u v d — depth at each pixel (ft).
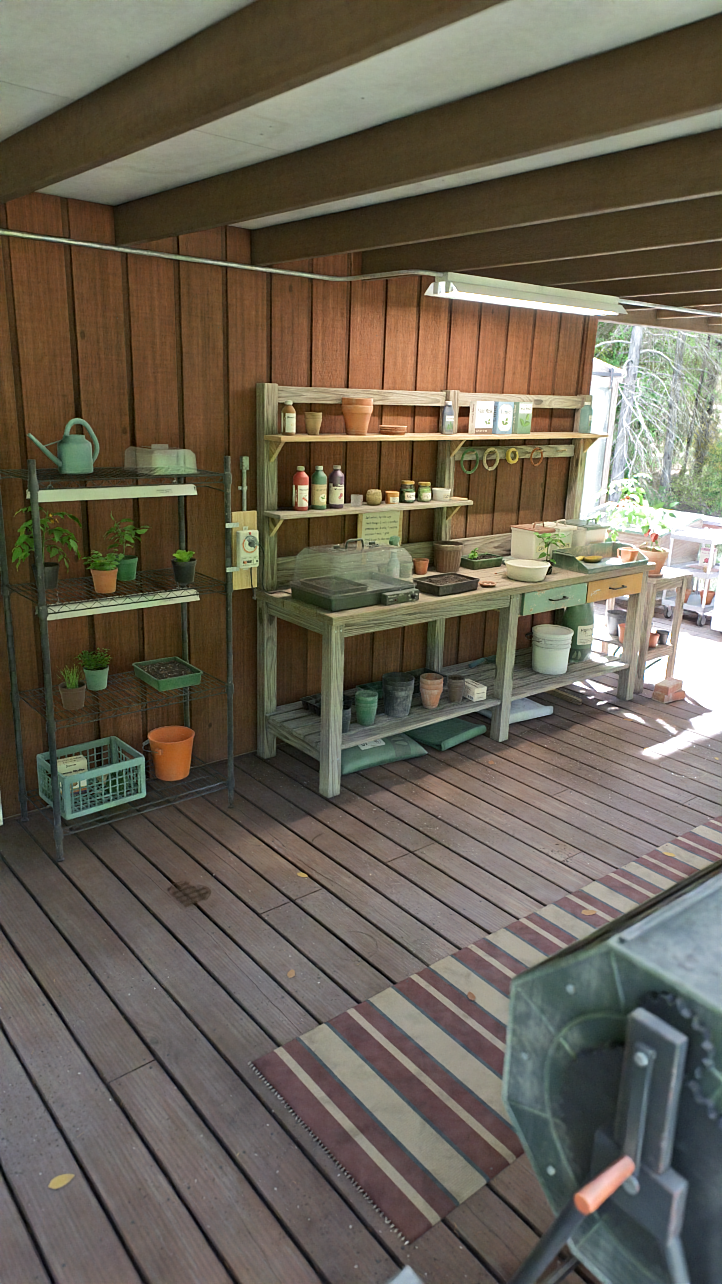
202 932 9.708
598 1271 4.317
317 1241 6.303
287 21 4.798
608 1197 4.120
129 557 11.768
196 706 13.507
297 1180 6.763
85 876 10.724
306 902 10.331
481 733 15.502
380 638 15.653
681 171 7.338
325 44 4.591
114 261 11.149
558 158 8.052
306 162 7.959
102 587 10.811
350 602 12.492
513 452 16.270
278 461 13.395
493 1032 8.330
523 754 14.793
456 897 10.543
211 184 9.209
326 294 13.240
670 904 4.214
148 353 11.700
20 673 11.628
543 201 8.422
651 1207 3.727
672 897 4.582
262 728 14.129
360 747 14.036
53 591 11.644
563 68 5.791
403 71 6.017
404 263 12.786
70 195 10.499
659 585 17.583
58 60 6.100
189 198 9.582
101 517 11.822
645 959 3.861
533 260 11.021
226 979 8.962
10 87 6.714
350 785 13.402
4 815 11.966
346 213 10.626
